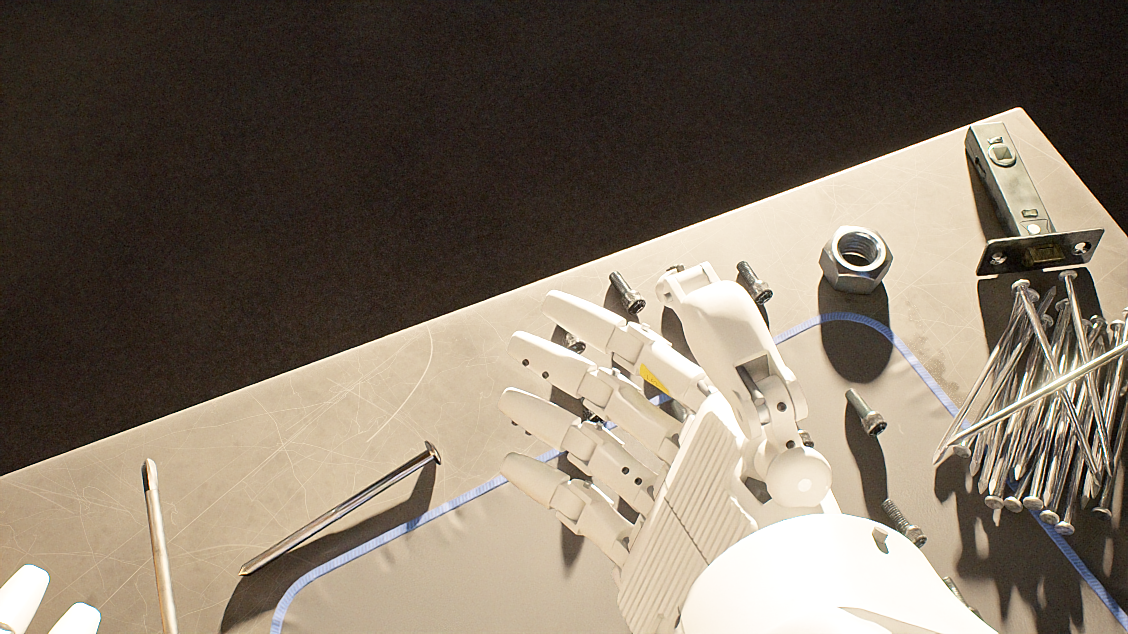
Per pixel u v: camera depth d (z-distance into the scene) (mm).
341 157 1507
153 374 1352
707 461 398
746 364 368
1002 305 616
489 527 550
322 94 1557
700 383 440
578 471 564
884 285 622
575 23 1623
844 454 569
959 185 654
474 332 606
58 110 1541
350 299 1403
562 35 1612
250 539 550
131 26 1615
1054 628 528
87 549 547
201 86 1563
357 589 535
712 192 1484
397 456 572
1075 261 626
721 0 1647
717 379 375
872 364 594
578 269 625
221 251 1435
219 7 1633
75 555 546
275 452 572
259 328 1383
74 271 1419
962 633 304
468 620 528
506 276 1421
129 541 549
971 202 649
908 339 606
